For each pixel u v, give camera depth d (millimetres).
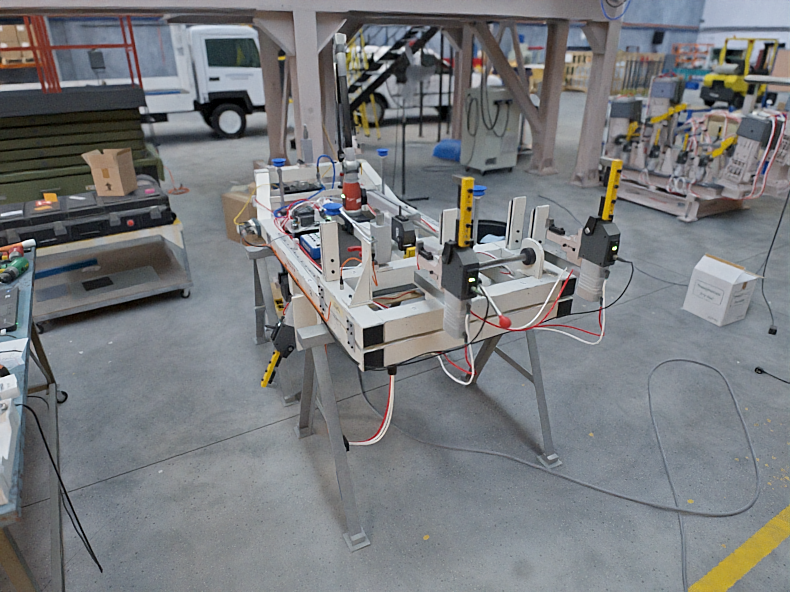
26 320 1934
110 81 10897
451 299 1457
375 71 9877
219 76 10192
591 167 6983
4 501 1135
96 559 1790
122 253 4458
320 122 4849
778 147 5002
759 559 1917
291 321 2224
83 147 5765
